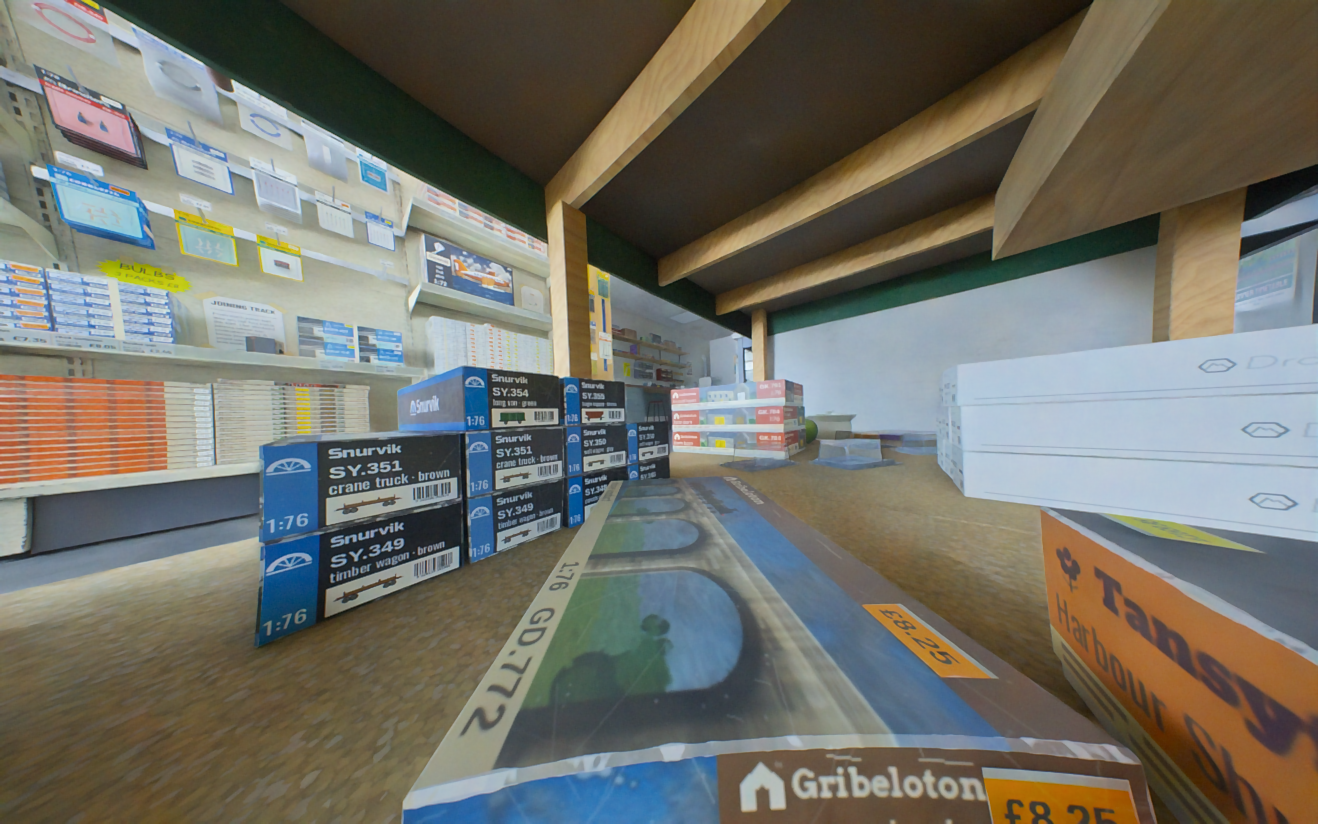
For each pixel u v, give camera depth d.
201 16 0.389
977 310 1.086
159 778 0.100
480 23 0.425
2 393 0.925
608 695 0.061
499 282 1.779
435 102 0.516
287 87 0.422
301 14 0.437
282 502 0.146
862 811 0.053
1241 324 3.315
